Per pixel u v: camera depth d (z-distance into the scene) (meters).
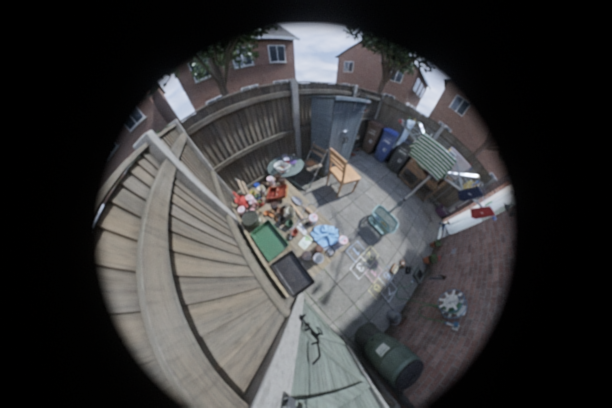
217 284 0.323
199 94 1.862
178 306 0.118
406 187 2.331
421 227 1.903
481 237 0.573
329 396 0.168
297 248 0.958
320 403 0.127
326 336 0.784
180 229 0.275
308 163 1.868
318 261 0.911
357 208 2.061
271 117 1.074
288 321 0.495
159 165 0.224
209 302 0.238
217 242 0.508
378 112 1.826
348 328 1.343
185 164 0.495
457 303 0.486
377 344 0.819
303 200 1.128
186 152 0.568
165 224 0.181
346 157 2.177
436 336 0.515
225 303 0.296
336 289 1.576
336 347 0.769
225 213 0.821
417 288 1.422
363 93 1.207
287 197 1.146
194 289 0.213
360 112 1.184
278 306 0.611
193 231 0.353
